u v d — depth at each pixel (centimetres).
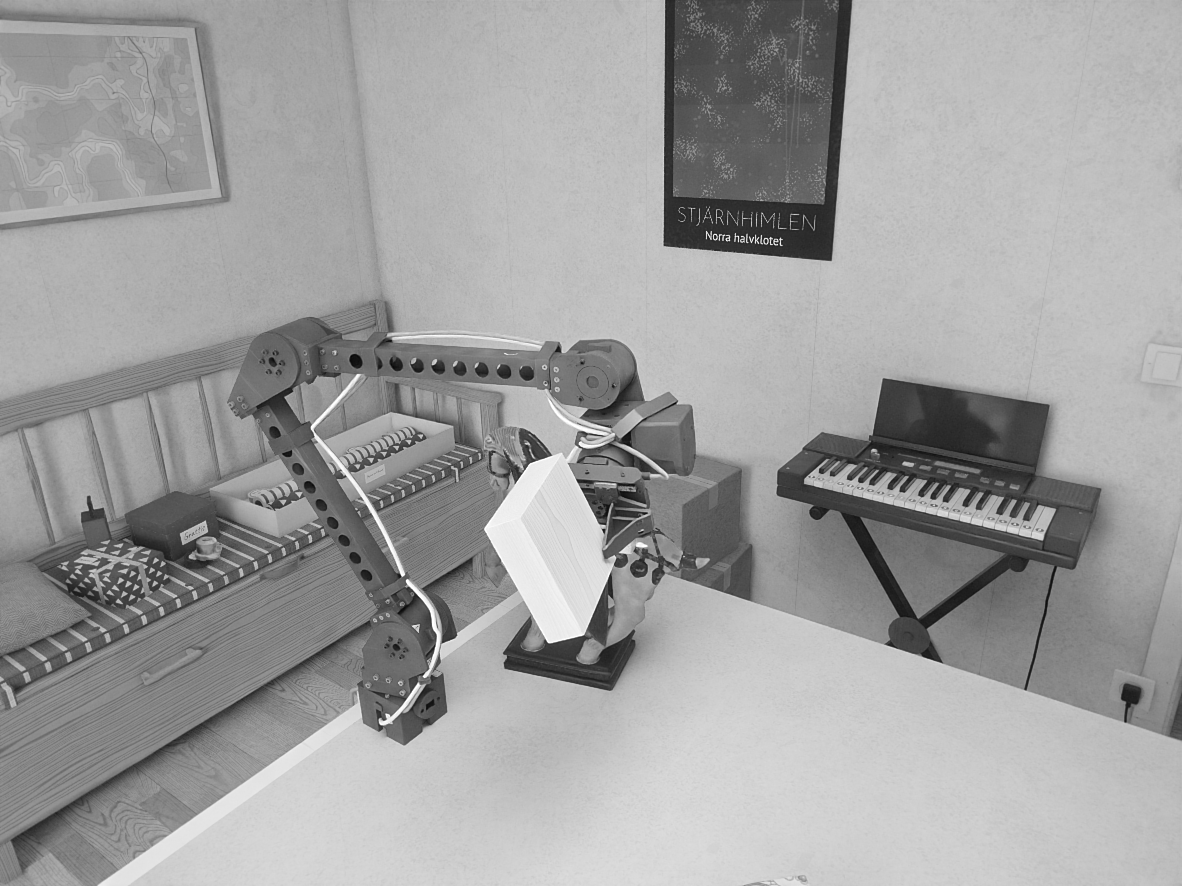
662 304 257.8
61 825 214.5
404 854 100.7
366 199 314.9
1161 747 113.6
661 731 118.8
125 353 255.4
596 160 255.3
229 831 104.5
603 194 257.6
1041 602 220.2
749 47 218.0
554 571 76.8
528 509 76.1
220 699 235.9
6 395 231.9
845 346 228.9
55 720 200.1
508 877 97.4
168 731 224.8
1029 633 224.5
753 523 263.7
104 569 216.1
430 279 311.5
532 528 75.7
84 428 250.1
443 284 308.5
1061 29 179.9
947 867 97.2
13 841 210.2
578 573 80.7
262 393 104.9
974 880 95.5
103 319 248.4
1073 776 109.3
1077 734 116.2
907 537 235.8
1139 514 200.4
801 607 263.2
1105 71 177.8
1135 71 174.9
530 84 260.3
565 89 253.7
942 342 214.0
